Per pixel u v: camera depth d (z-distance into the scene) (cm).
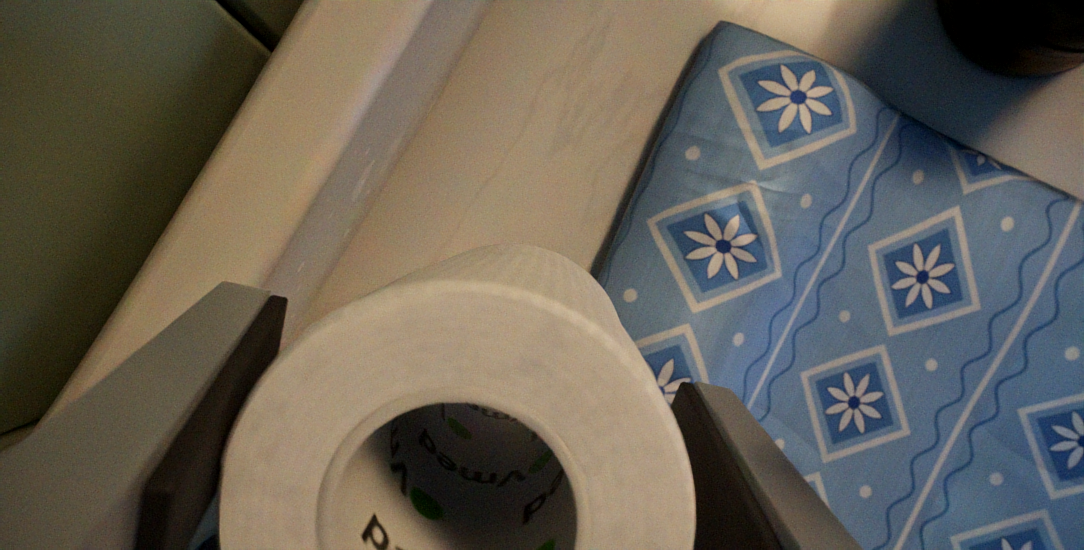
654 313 19.0
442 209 20.4
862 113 20.0
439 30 15.0
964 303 21.7
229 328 6.7
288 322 17.7
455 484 9.3
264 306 7.5
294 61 12.4
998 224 21.8
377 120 14.1
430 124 20.2
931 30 21.9
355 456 6.4
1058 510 22.2
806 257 20.1
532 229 20.7
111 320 12.4
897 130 21.0
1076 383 22.0
